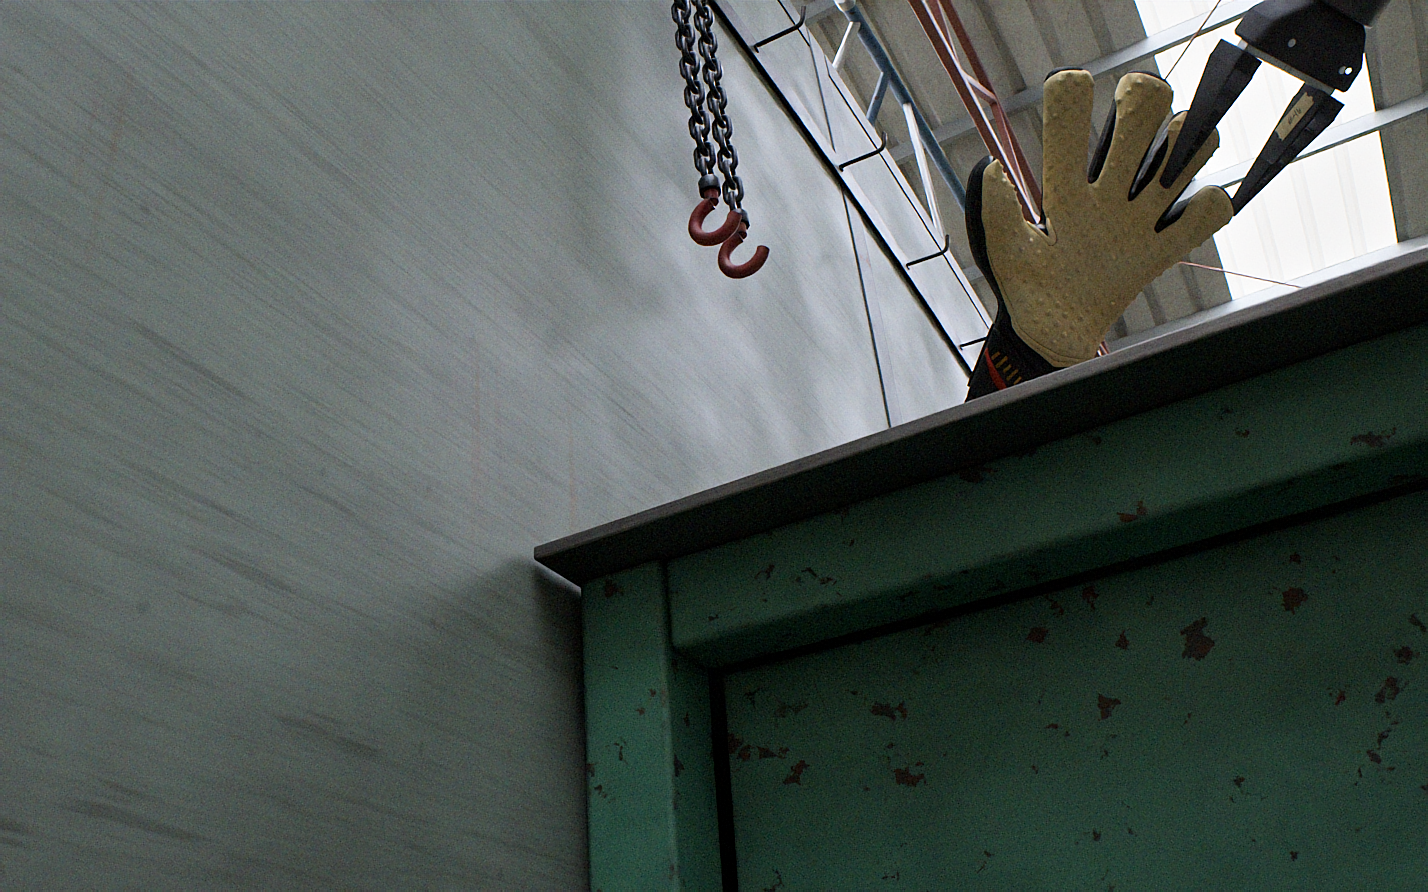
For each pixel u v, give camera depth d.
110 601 0.404
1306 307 0.417
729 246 0.938
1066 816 0.487
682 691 0.597
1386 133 5.903
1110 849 0.470
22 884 0.346
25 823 0.353
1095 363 0.464
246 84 0.548
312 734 0.464
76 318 0.427
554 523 0.657
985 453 0.520
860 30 2.203
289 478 0.496
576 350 0.739
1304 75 0.752
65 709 0.377
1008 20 5.828
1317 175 6.167
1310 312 0.420
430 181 0.657
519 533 0.626
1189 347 0.444
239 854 0.417
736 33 1.277
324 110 0.593
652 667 0.594
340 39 0.625
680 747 0.578
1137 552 0.493
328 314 0.548
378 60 0.650
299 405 0.514
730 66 1.230
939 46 4.681
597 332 0.770
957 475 0.530
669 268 0.906
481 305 0.662
